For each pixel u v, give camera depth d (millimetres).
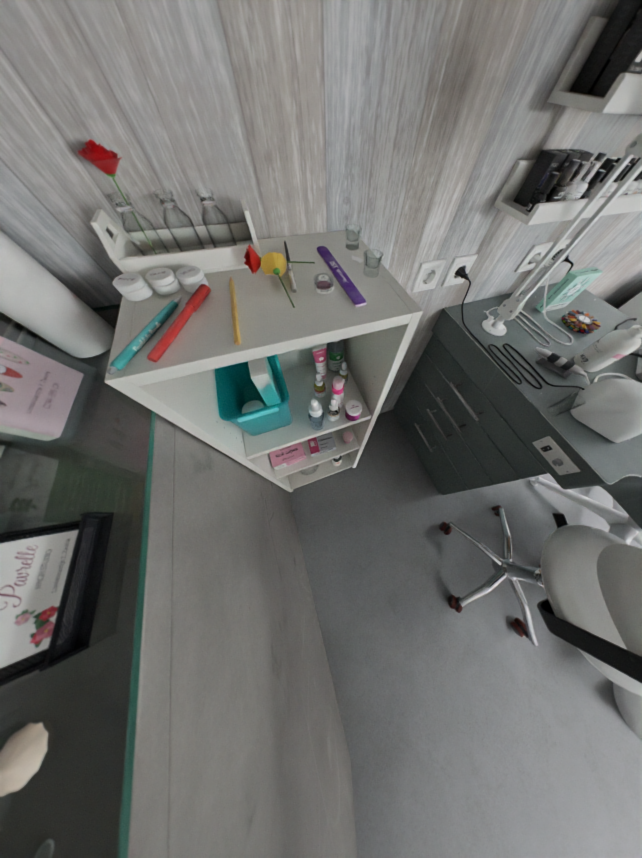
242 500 490
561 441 508
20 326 318
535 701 813
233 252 309
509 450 665
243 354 250
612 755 758
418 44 273
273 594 500
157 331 254
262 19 225
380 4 242
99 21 199
